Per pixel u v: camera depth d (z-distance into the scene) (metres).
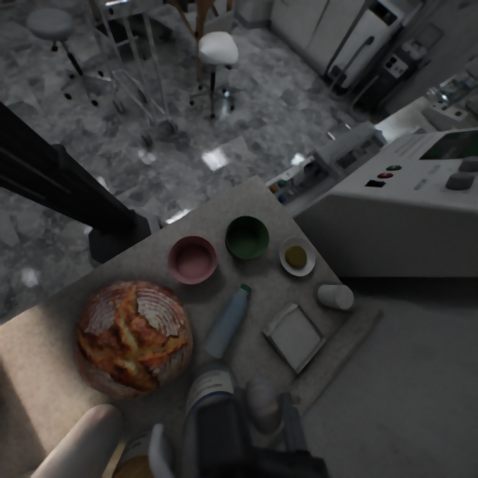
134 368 0.239
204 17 1.334
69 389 0.296
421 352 0.262
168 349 0.265
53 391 0.291
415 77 1.761
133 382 0.238
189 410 0.239
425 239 0.267
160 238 0.399
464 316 0.264
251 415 0.171
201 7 1.255
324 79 2.193
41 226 1.165
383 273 0.370
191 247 0.400
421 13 1.492
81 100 1.503
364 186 0.339
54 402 0.287
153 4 0.671
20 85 1.448
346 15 1.646
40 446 0.267
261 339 0.374
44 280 1.080
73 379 0.301
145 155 1.448
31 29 1.027
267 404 0.170
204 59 1.231
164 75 1.746
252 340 0.371
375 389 0.260
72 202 0.625
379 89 1.817
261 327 0.381
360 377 0.292
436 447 0.172
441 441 0.174
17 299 1.025
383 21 1.456
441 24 1.440
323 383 0.314
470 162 0.249
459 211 0.216
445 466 0.158
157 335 0.262
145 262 0.380
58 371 0.301
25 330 0.309
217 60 1.264
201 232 0.419
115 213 0.817
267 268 0.420
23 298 1.033
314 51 2.059
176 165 1.468
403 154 0.388
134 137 1.480
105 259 0.952
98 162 1.364
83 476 0.192
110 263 0.367
